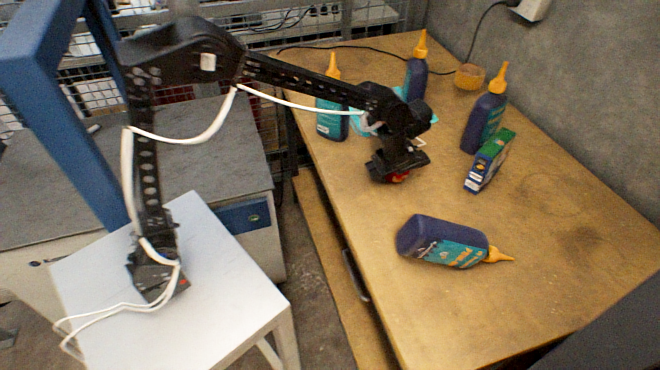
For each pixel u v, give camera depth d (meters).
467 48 1.378
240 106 1.436
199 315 0.749
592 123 0.965
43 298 1.171
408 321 0.694
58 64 0.729
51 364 1.477
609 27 0.870
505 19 1.170
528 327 0.686
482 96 0.930
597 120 0.949
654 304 0.285
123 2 1.793
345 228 0.853
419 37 1.549
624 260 0.787
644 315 0.295
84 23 1.287
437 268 0.774
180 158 1.223
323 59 1.416
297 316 1.613
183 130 1.329
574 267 0.775
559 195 0.919
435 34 1.557
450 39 1.465
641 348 0.304
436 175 0.969
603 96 0.920
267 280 0.804
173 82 0.472
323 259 1.565
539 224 0.855
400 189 0.934
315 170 1.949
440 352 0.655
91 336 0.720
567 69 0.999
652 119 0.825
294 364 1.016
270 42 1.643
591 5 0.899
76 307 0.762
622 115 0.886
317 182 1.886
